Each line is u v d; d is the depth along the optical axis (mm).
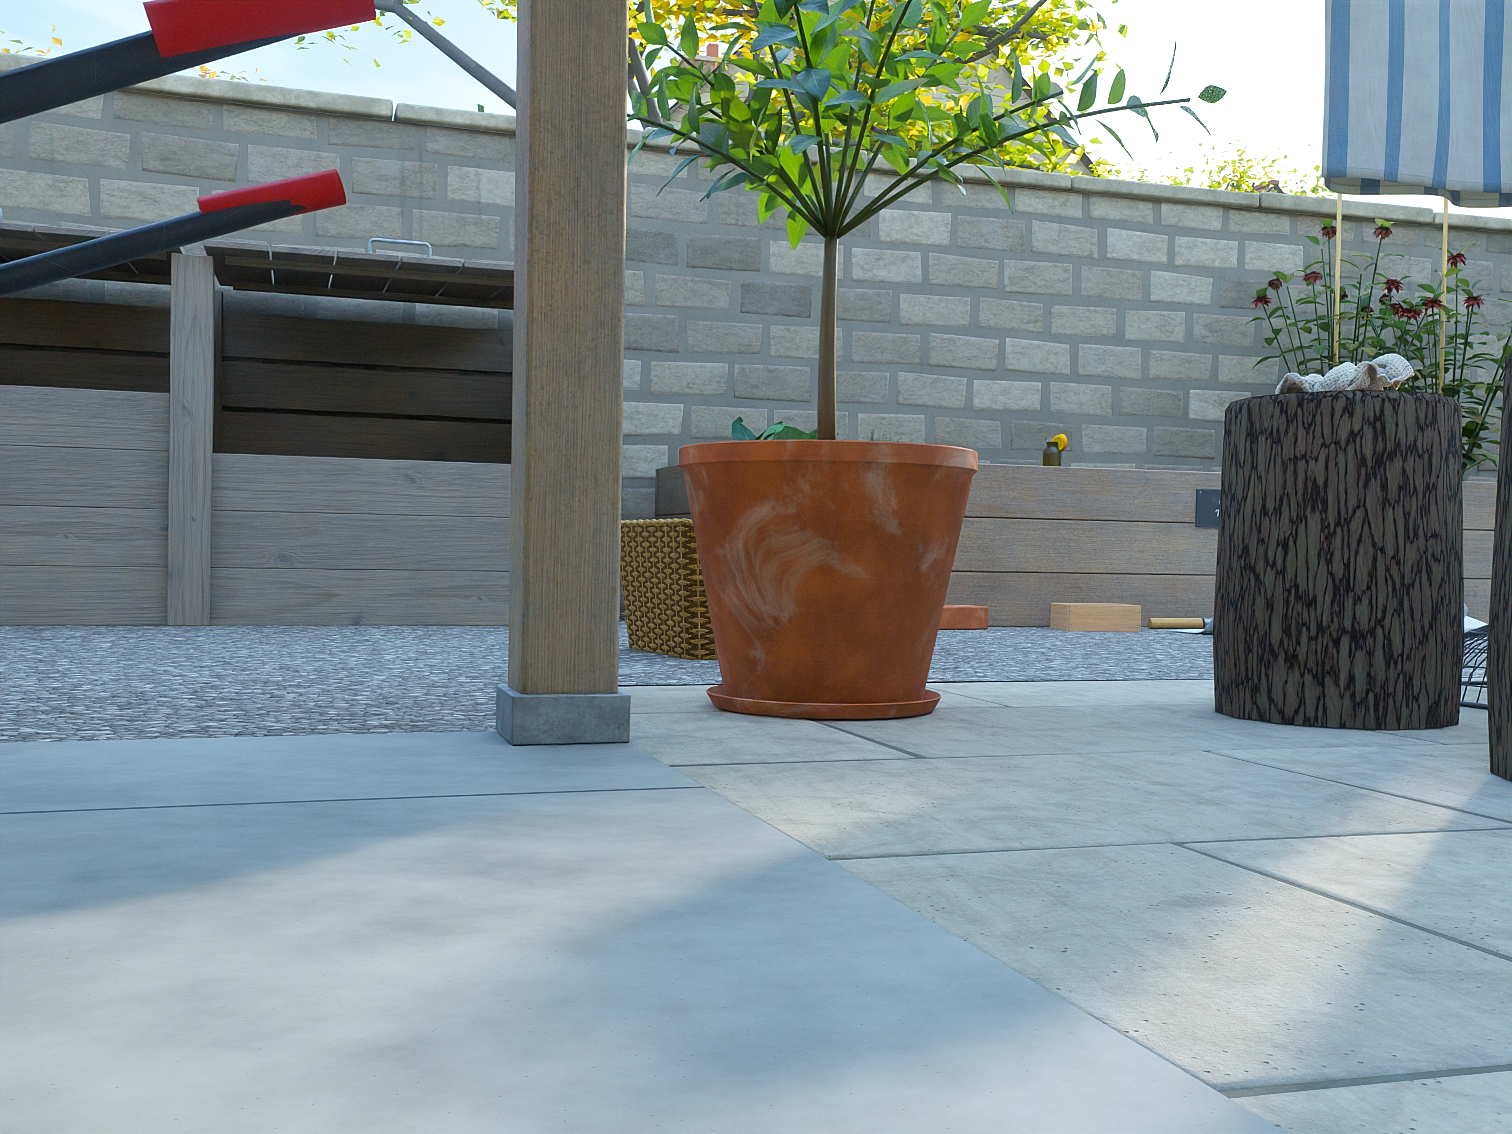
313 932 742
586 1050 574
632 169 4551
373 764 1309
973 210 4909
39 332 3986
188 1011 617
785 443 1679
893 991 658
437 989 650
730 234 4652
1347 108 2496
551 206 1458
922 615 1766
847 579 1705
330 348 4214
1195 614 4225
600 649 1479
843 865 925
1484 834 1080
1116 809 1150
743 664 1773
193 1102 518
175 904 797
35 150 4045
